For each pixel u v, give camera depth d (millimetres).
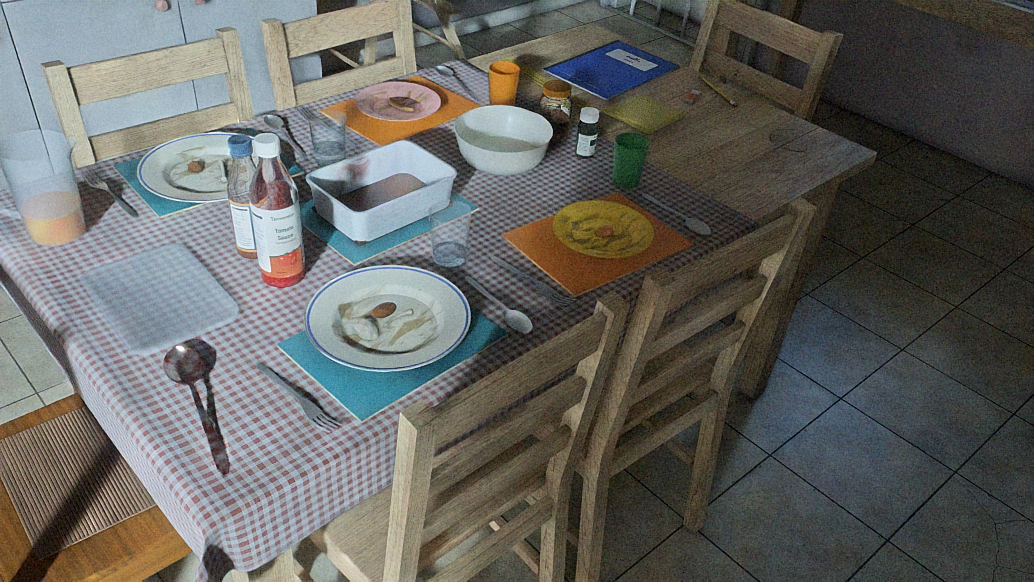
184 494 1145
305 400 1277
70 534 1436
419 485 1158
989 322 2779
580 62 2272
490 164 1748
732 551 2042
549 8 4572
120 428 1265
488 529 2042
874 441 2346
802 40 2203
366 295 1464
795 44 2220
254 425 1245
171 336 1376
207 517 1117
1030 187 3461
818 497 2184
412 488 1149
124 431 1243
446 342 1369
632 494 2150
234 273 1508
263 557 1202
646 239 1632
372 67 2195
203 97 3055
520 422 1292
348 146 1869
